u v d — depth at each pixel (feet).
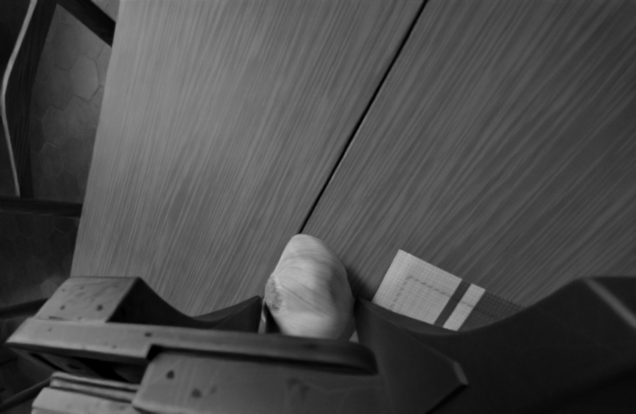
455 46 0.393
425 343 0.210
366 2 0.418
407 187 0.455
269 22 0.474
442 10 0.389
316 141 0.490
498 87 0.386
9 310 2.051
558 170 0.383
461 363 0.167
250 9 0.480
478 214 0.428
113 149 0.664
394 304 0.501
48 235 4.462
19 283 5.107
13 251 4.938
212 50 0.521
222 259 0.621
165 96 0.580
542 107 0.374
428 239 0.461
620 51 0.338
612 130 0.355
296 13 0.456
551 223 0.399
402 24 0.408
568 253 0.399
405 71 0.421
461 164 0.422
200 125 0.566
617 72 0.342
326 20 0.442
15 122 1.401
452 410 0.178
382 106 0.442
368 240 0.497
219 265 0.628
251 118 0.524
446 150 0.424
